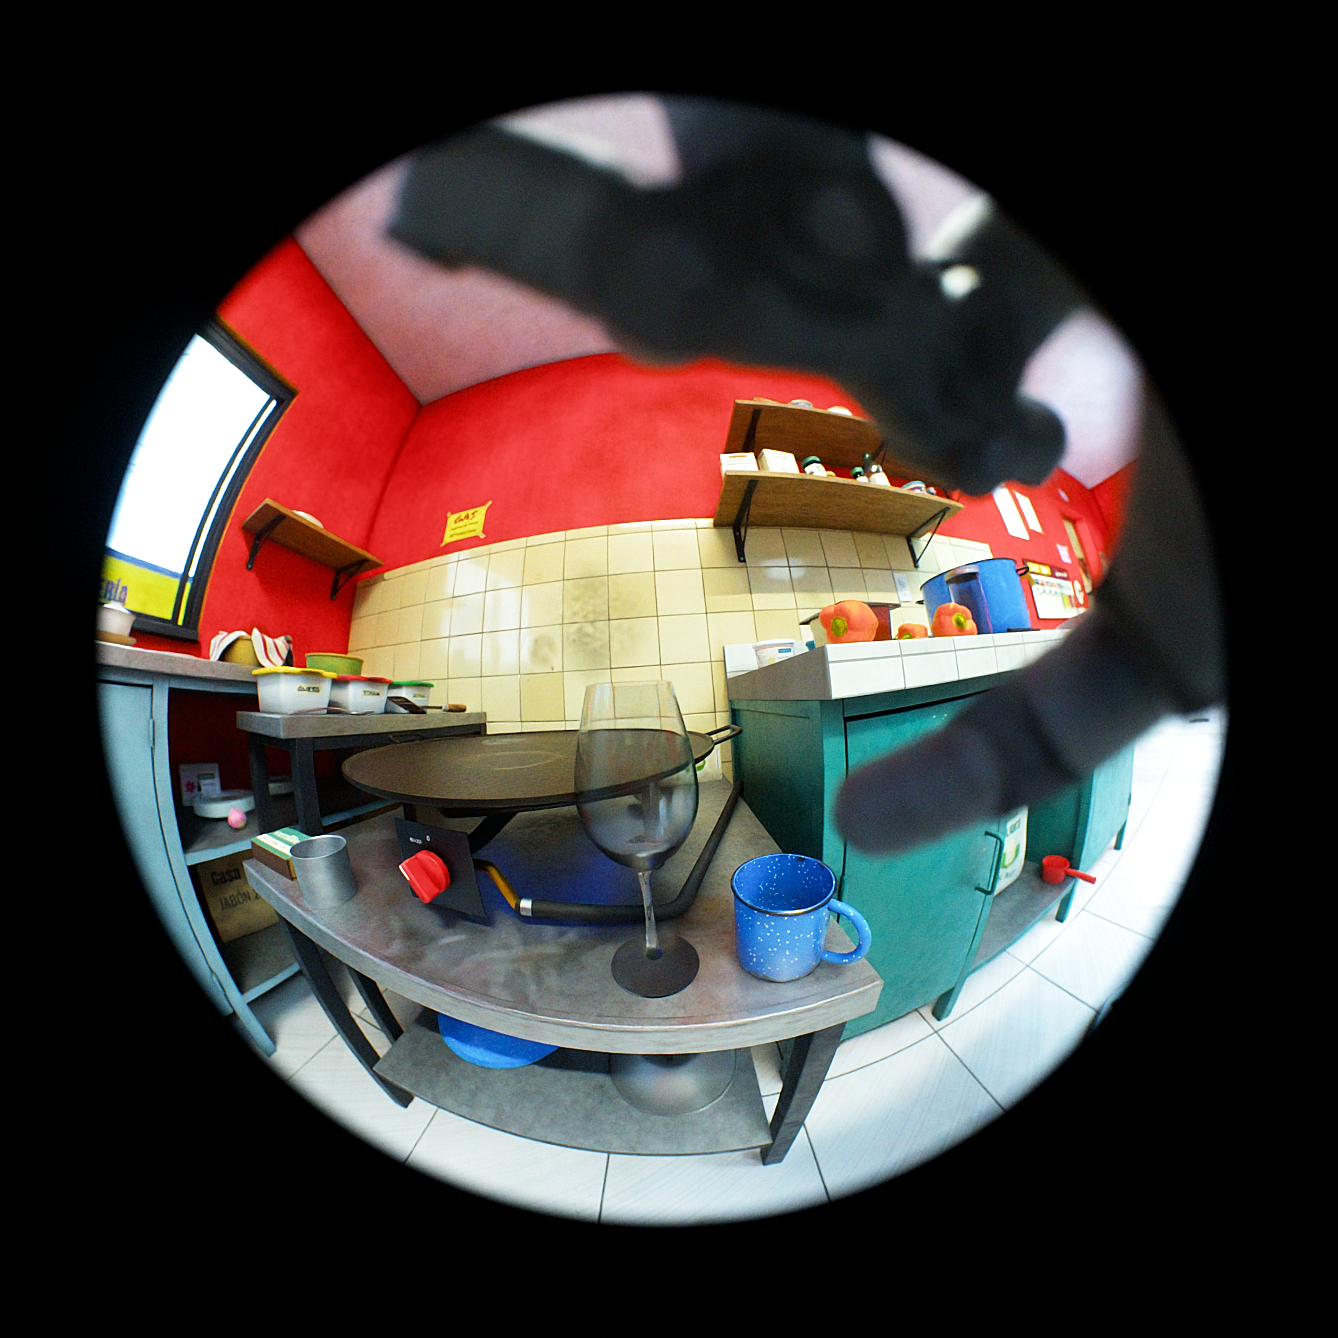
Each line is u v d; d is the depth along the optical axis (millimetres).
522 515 953
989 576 445
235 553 351
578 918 196
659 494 951
